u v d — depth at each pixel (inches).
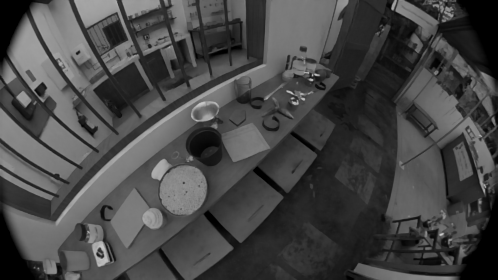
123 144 12.26
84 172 8.97
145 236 9.99
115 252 7.92
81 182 8.63
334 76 27.80
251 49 20.41
